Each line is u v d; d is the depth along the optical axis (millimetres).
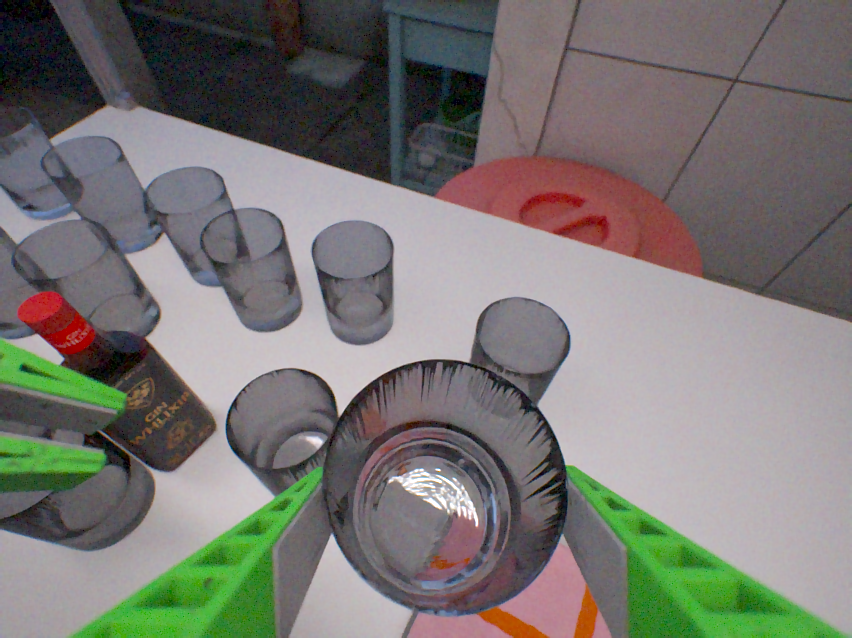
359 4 2479
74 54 2614
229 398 392
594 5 847
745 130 903
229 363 412
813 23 755
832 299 1096
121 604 72
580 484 118
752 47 806
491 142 1122
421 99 2446
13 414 101
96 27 1710
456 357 423
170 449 331
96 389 102
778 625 64
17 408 99
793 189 949
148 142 615
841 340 448
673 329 451
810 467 371
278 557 92
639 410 396
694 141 952
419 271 488
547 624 287
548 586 299
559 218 882
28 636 291
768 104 858
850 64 775
